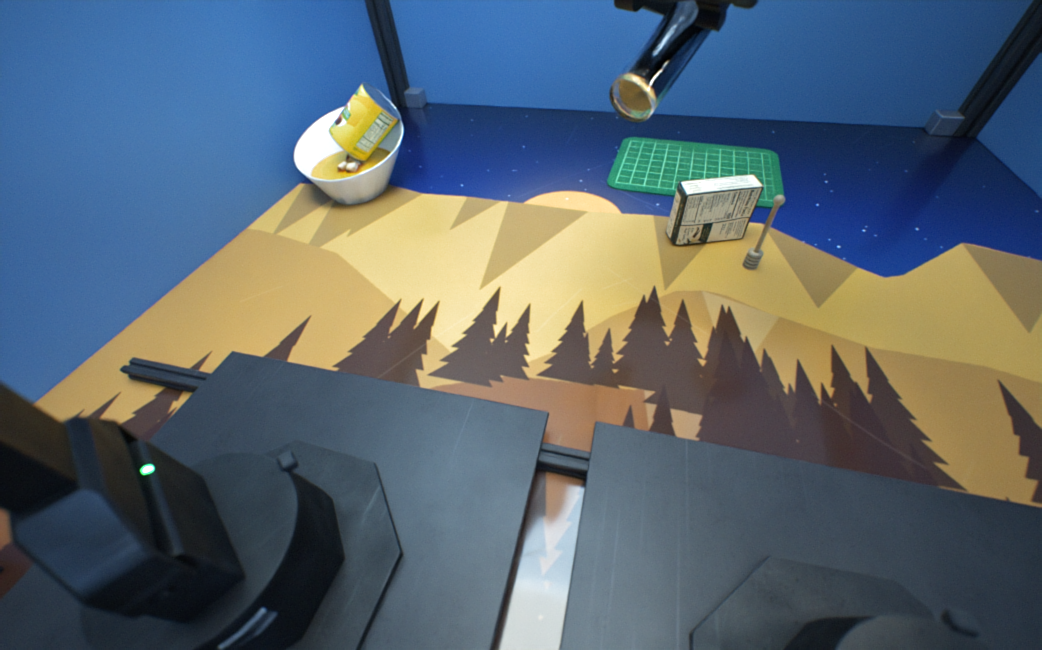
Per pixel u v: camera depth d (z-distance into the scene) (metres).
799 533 0.325
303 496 0.292
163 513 0.216
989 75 0.761
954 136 0.821
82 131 0.477
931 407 0.423
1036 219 0.629
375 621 0.298
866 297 0.532
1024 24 0.703
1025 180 0.698
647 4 0.366
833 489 0.347
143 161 0.540
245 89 0.662
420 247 0.645
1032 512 0.328
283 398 0.432
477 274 0.595
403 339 0.516
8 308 0.440
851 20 0.762
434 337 0.516
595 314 0.532
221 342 0.525
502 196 0.738
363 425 0.406
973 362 0.458
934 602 0.292
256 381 0.448
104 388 0.483
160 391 0.477
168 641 0.227
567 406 0.441
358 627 0.288
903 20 0.746
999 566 0.305
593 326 0.518
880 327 0.498
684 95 0.915
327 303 0.566
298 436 0.401
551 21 0.874
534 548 0.350
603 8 0.837
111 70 0.494
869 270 0.567
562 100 0.984
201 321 0.553
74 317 0.496
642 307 0.537
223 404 0.430
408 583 0.313
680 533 0.329
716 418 0.425
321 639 0.284
